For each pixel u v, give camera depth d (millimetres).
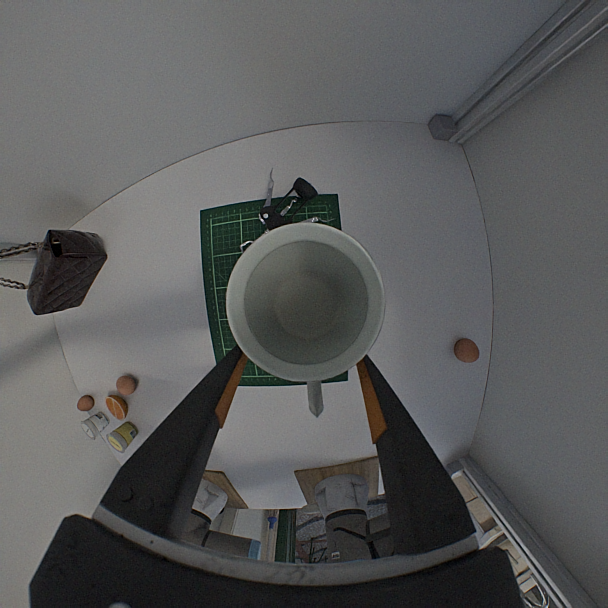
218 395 71
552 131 88
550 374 161
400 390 315
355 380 313
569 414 114
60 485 166
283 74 151
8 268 184
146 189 275
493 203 240
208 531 231
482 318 298
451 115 216
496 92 117
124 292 299
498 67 90
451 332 302
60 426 244
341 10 72
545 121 90
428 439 333
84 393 336
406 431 62
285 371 90
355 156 268
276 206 259
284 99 196
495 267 275
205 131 222
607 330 76
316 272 167
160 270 293
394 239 284
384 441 63
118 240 286
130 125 149
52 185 152
